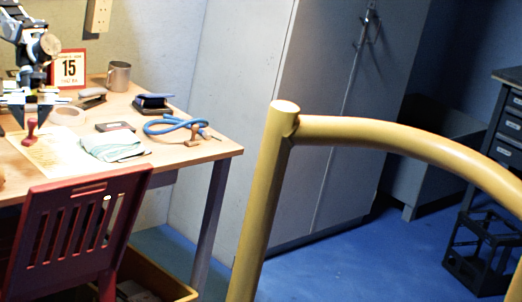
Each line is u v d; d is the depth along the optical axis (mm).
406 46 3599
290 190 3415
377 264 3705
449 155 2183
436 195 4248
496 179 2076
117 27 2991
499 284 3632
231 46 3202
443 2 4572
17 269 2144
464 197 4369
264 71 3104
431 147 2204
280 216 3443
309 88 3211
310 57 3132
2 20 2165
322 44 3153
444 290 3613
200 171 3436
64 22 2814
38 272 2213
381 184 4235
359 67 3402
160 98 2795
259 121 3162
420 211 4324
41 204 2051
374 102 3602
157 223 3608
